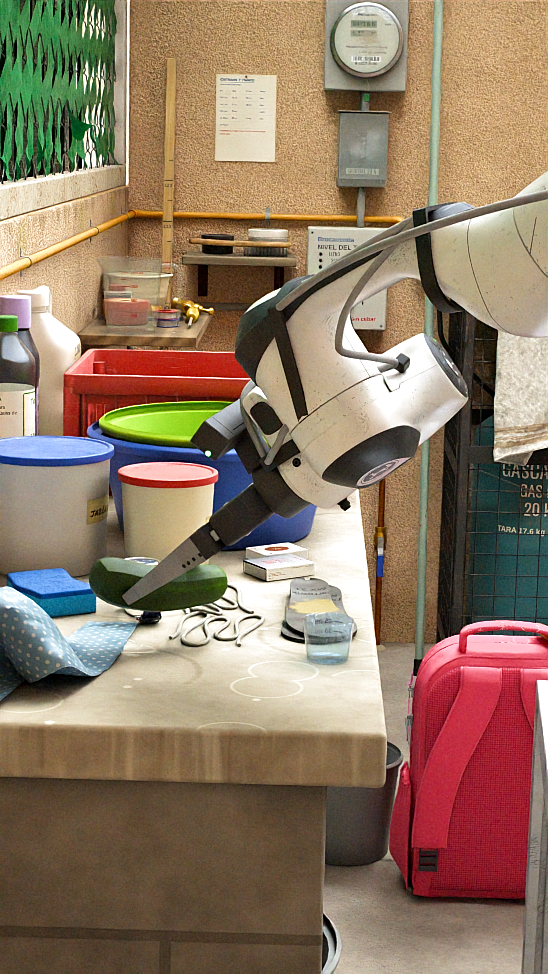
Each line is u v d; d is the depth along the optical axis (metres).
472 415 4.606
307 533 2.288
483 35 4.434
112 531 2.304
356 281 1.493
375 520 4.673
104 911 1.610
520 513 4.209
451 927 3.042
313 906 1.604
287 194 4.519
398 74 4.396
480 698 3.029
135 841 1.597
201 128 4.493
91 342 3.576
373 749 1.554
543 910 2.419
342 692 1.665
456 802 3.077
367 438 1.519
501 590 4.363
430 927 3.041
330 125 4.484
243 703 1.626
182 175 4.516
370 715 1.601
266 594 2.009
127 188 4.517
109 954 1.618
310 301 1.523
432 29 4.434
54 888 1.607
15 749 1.562
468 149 4.487
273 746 1.556
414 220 1.443
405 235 1.345
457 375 1.608
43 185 3.150
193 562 1.674
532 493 4.292
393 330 4.578
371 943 2.976
